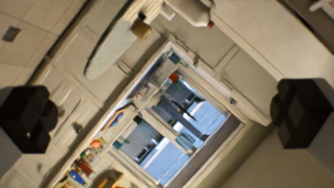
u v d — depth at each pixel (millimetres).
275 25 1238
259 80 1979
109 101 2057
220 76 1988
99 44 835
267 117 1987
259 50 1441
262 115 1989
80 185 2756
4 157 62
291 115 63
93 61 879
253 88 1986
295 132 62
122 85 2041
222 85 1992
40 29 1770
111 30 817
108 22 2019
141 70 1994
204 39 1983
